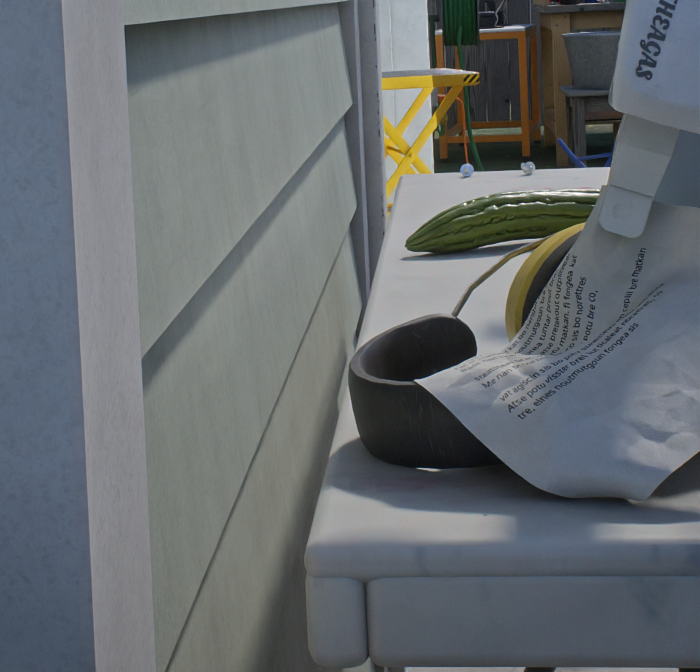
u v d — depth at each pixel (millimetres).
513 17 11014
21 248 470
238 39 1018
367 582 609
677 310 678
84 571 476
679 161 1132
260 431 955
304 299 1277
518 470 644
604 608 599
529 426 651
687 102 606
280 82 1217
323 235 1506
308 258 1351
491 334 956
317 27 1627
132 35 684
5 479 475
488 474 683
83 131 488
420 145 6165
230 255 944
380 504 649
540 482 640
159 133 710
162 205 692
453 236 1243
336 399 1532
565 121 9025
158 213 681
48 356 472
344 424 773
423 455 687
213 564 829
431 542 606
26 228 470
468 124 8163
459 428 676
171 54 771
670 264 706
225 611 842
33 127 468
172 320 676
